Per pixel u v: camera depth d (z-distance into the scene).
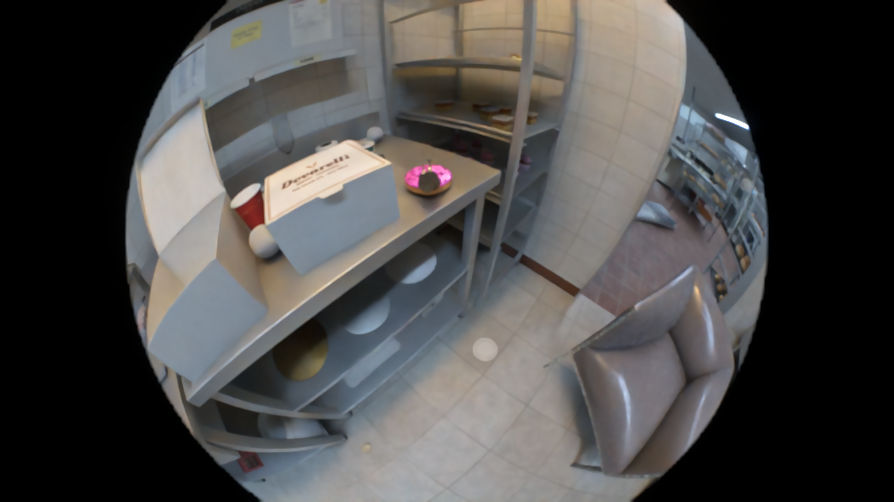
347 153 0.349
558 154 0.846
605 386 0.462
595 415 0.443
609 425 0.359
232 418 0.338
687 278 0.429
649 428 0.235
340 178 0.274
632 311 0.402
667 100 0.330
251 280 0.223
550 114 0.760
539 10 0.445
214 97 0.193
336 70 0.516
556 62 0.584
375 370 0.779
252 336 0.192
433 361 0.961
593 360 0.551
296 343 0.512
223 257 0.159
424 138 1.029
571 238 1.029
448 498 0.399
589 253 0.981
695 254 1.381
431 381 0.882
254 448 0.138
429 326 0.952
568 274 1.160
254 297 0.201
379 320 0.605
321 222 0.267
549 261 1.228
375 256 0.324
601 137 0.650
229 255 0.181
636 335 0.435
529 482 0.427
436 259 0.795
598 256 0.944
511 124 0.606
